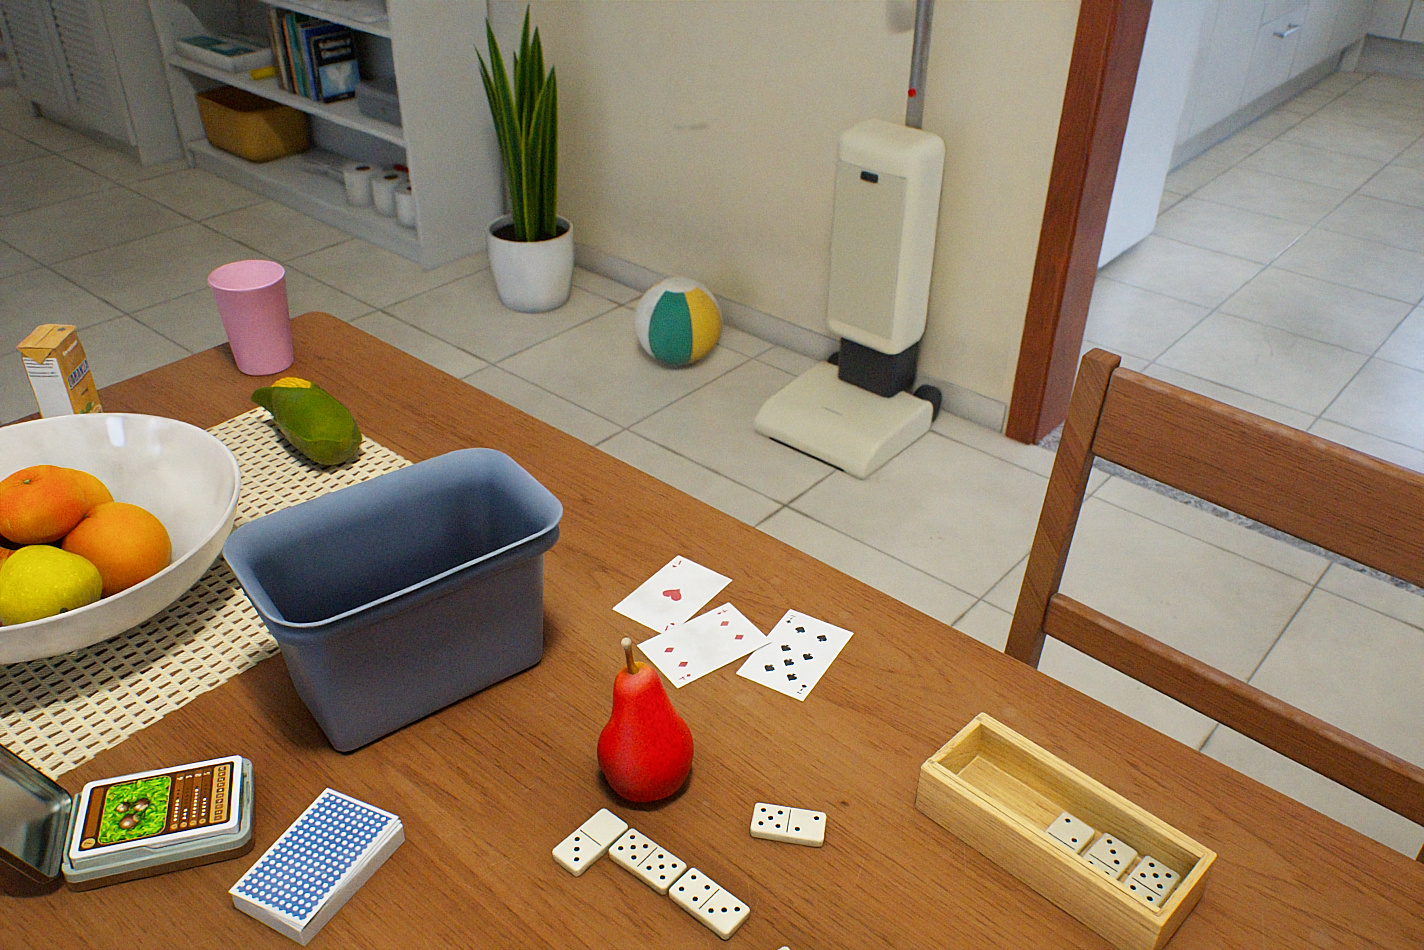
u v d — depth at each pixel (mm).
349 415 1118
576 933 721
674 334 2789
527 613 874
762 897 745
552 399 2771
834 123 2630
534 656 904
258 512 1072
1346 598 2211
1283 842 788
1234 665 2053
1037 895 750
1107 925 718
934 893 749
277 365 1286
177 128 4035
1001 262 2502
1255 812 809
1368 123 4649
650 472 2522
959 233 2539
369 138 3750
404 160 3677
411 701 846
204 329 3034
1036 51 2264
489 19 3218
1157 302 3266
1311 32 4567
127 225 3590
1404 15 5092
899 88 2488
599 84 3050
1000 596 2197
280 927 713
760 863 766
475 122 3287
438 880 751
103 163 4033
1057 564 1141
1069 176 2311
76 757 829
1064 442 1094
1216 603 2192
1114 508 2440
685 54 2825
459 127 3252
